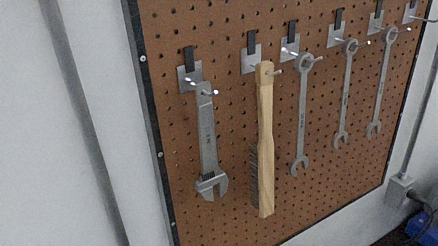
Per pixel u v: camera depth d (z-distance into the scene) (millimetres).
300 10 549
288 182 747
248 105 583
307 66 561
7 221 475
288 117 650
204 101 482
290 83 612
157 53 454
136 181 562
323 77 652
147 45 442
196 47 484
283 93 614
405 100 848
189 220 634
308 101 660
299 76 565
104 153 508
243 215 715
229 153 610
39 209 493
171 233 621
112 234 585
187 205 614
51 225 515
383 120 841
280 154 688
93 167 481
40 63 408
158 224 632
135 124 514
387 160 945
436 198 1131
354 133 798
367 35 661
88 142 456
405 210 1271
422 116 936
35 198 482
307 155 739
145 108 489
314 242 997
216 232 693
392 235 1255
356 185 920
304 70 555
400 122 944
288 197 773
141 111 509
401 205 1079
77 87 416
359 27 642
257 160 618
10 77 398
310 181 791
